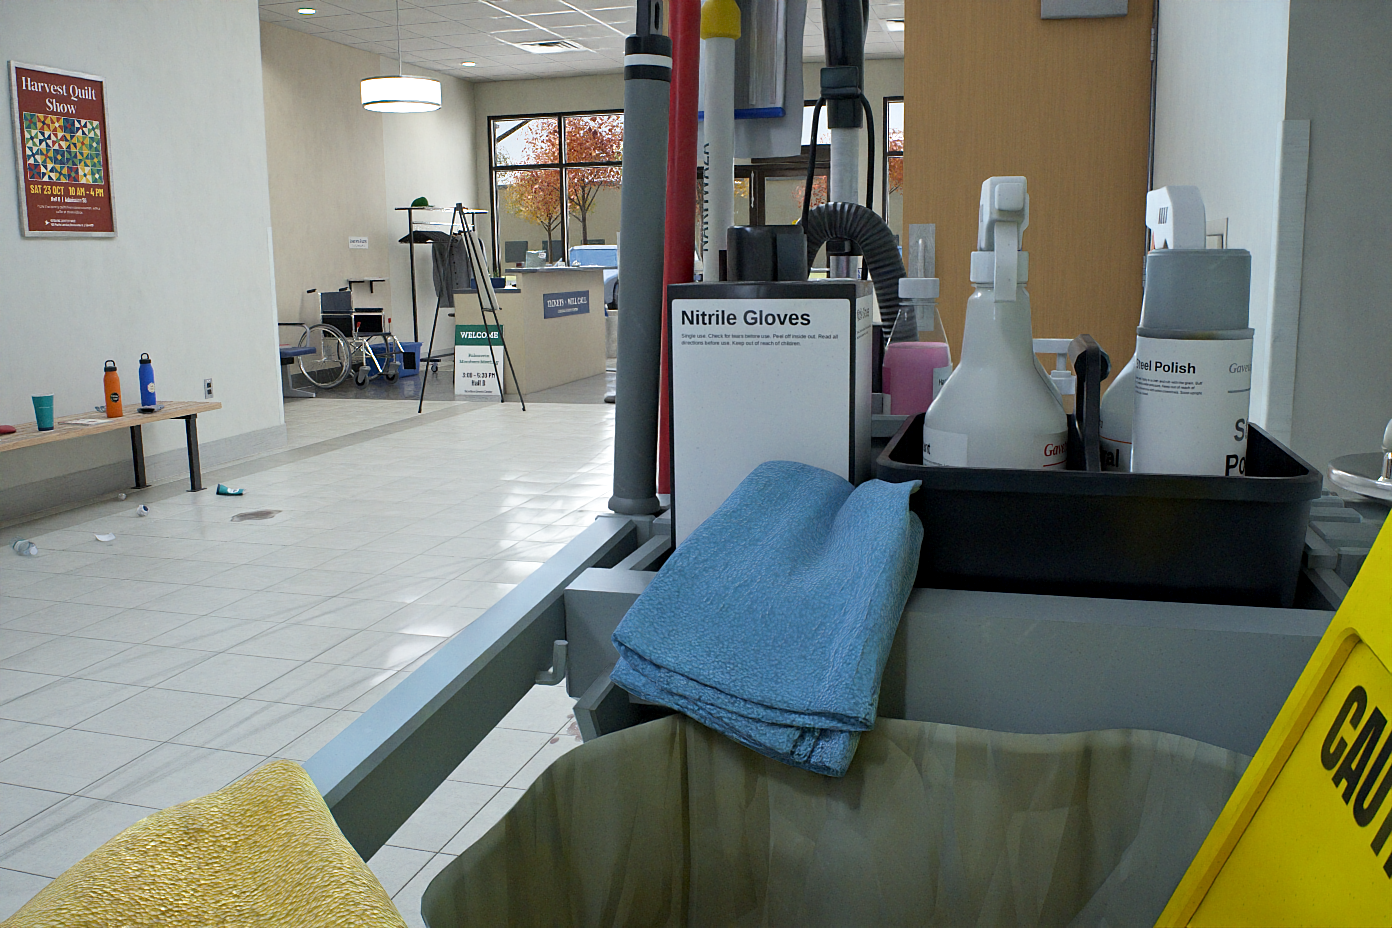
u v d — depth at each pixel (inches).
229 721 115.82
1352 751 17.28
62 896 13.97
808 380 28.03
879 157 508.25
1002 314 27.25
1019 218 25.80
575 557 29.17
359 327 438.16
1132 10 164.50
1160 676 23.78
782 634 24.56
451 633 143.29
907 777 24.24
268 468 260.48
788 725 23.94
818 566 25.73
